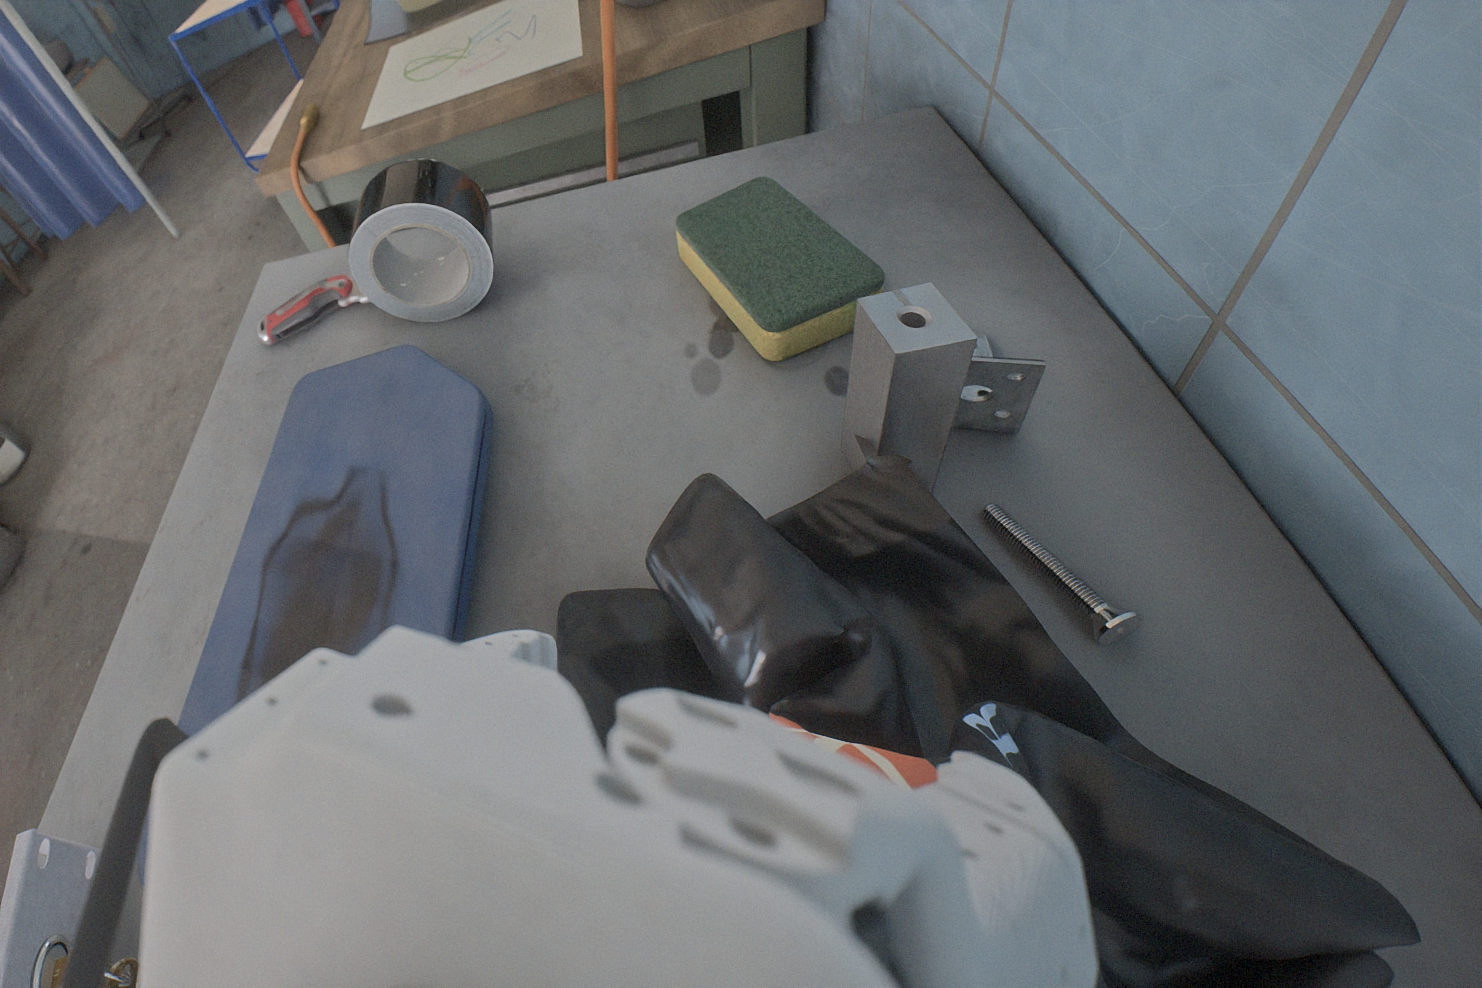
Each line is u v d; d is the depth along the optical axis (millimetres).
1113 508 203
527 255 447
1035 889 52
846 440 251
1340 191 148
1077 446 219
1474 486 126
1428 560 138
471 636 289
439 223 384
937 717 192
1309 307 161
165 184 3644
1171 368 215
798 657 179
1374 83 136
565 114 633
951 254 290
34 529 1935
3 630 1682
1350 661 154
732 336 322
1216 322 193
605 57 491
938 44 337
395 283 450
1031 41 260
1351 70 140
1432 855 128
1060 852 58
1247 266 179
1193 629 175
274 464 396
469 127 667
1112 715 169
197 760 56
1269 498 183
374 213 392
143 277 2860
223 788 52
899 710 162
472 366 403
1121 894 135
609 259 403
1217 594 177
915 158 335
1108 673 179
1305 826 142
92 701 377
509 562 303
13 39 2395
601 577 277
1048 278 261
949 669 197
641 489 294
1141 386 220
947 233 298
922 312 194
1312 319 161
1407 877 129
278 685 71
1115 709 174
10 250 3933
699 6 549
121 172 2785
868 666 165
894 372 194
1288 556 173
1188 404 210
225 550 405
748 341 316
